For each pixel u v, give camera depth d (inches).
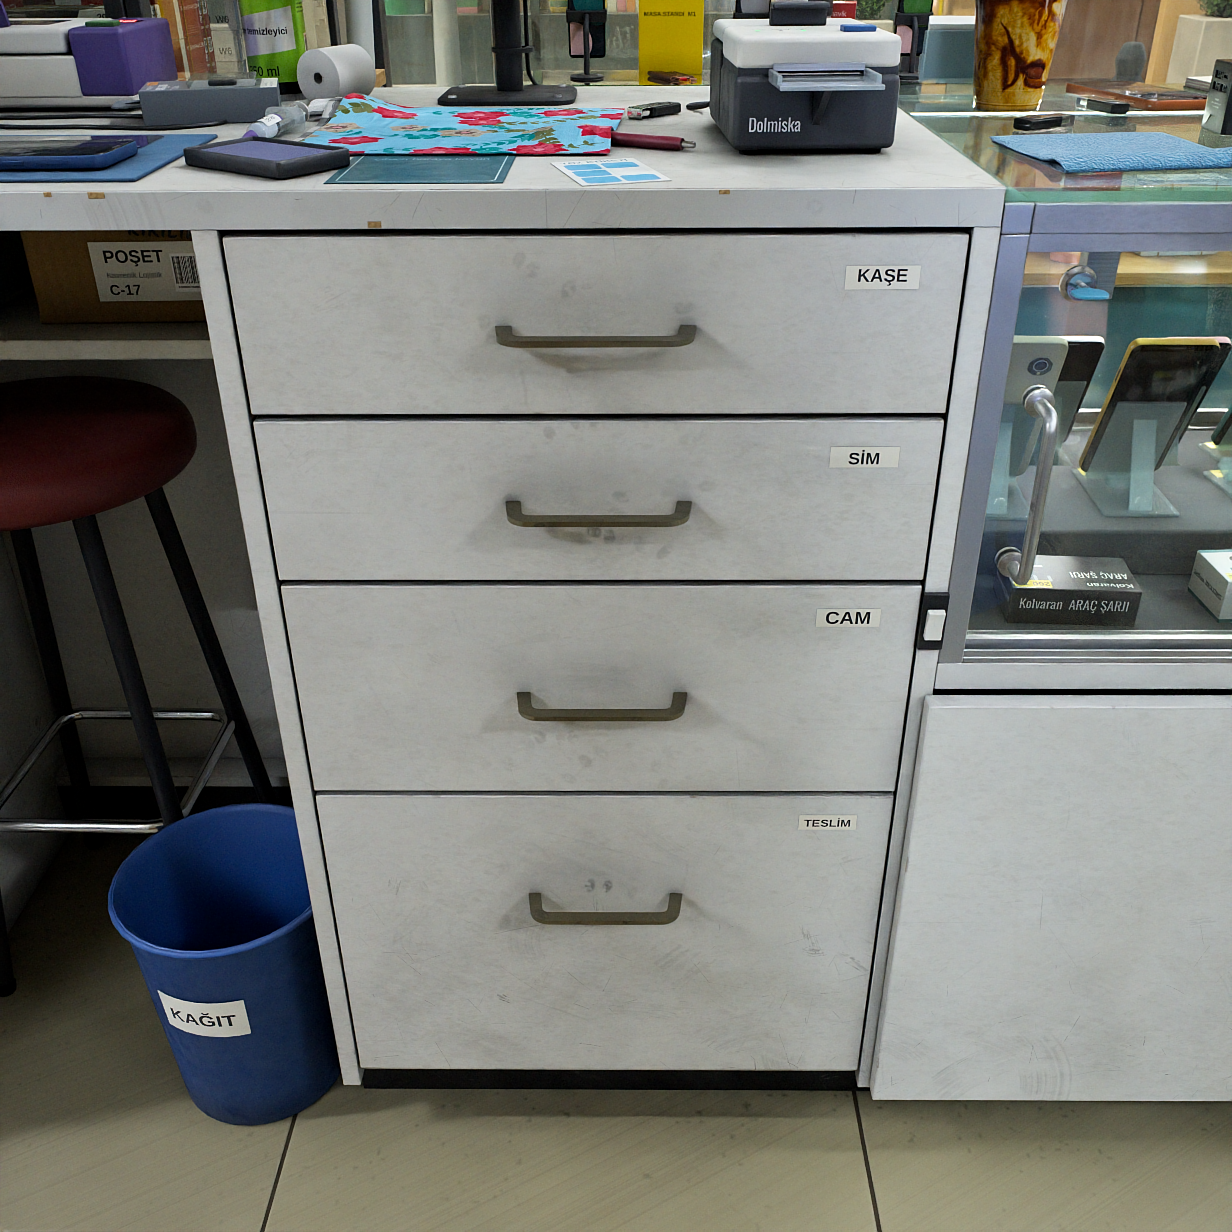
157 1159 49.32
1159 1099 47.39
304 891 53.00
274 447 34.94
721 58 37.33
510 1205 47.47
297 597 37.41
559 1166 48.94
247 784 65.18
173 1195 47.93
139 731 50.51
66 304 43.57
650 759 40.37
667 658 38.38
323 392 34.09
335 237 31.97
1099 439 43.98
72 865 64.66
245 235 32.16
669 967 45.15
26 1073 53.03
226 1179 48.52
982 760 39.30
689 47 97.46
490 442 34.79
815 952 44.70
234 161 33.16
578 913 42.46
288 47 45.67
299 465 35.21
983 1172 48.58
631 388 33.94
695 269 32.28
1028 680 38.63
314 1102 51.64
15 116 42.56
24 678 61.90
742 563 36.66
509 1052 47.55
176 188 31.66
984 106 42.99
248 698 64.34
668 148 36.20
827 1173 48.61
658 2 96.02
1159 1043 45.82
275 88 41.31
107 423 47.55
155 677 63.73
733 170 33.40
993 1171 48.62
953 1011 45.08
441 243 32.00
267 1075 49.03
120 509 58.88
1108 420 43.18
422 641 38.16
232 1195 47.91
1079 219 31.51
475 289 32.60
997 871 41.65
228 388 34.04
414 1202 47.60
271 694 64.20
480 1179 48.45
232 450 34.98
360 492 35.62
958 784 39.80
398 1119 50.88
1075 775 39.57
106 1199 47.80
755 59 34.03
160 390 51.52
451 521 36.06
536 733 39.89
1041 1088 47.15
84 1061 53.57
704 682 38.82
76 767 62.36
